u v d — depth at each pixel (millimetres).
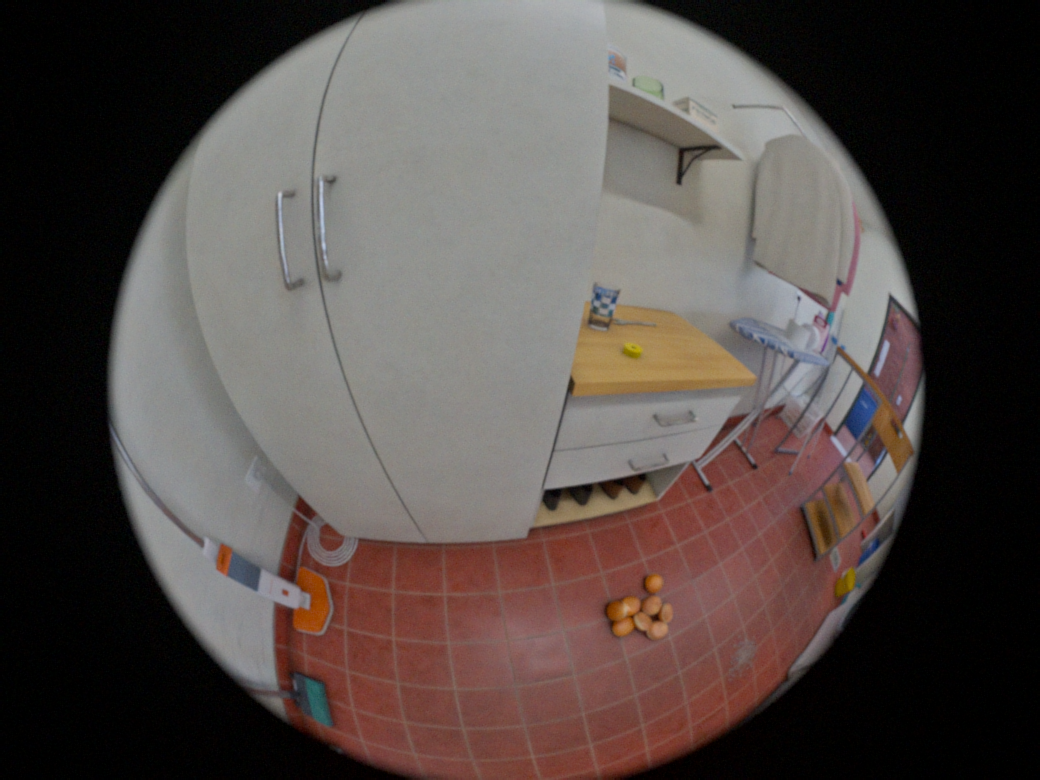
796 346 646
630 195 596
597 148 201
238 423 507
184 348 247
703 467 1211
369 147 164
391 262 260
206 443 335
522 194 236
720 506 985
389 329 312
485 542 892
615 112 372
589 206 250
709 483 1115
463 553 844
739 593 563
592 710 294
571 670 462
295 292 247
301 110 81
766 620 361
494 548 874
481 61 107
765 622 355
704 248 712
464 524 691
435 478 524
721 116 311
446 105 149
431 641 532
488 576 776
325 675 254
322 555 694
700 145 374
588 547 886
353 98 105
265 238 185
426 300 298
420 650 493
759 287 827
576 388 422
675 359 523
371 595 628
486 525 712
